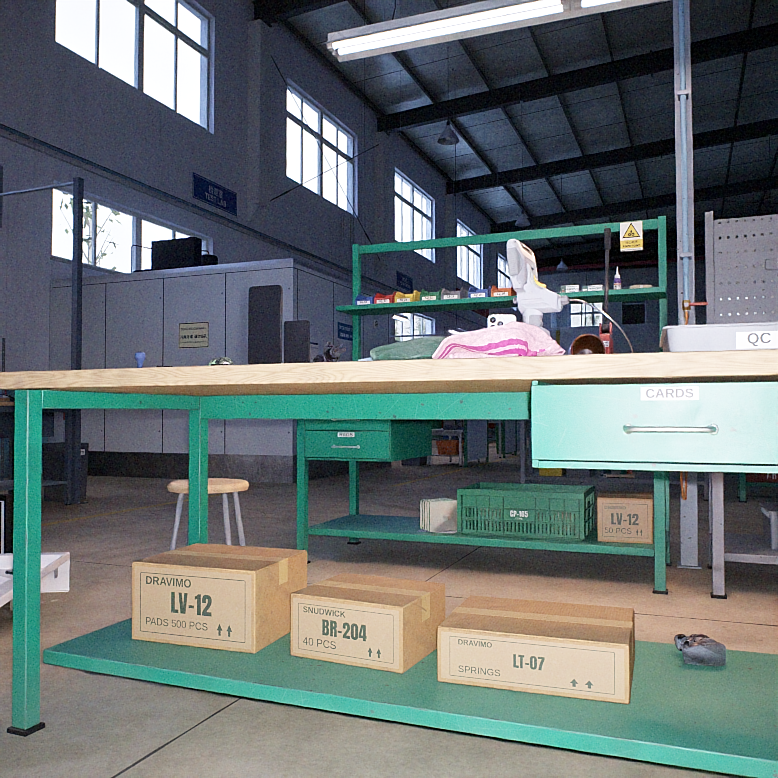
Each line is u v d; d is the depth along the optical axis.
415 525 3.929
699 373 1.190
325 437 3.722
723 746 1.307
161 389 1.801
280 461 8.218
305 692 1.581
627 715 1.445
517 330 1.377
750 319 3.652
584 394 1.285
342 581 1.941
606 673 1.514
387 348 1.614
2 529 3.553
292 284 8.221
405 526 3.894
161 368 1.581
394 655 1.690
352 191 18.454
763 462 1.180
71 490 6.297
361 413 2.186
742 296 3.668
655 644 1.891
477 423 11.157
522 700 1.524
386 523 4.002
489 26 3.668
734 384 1.198
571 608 1.782
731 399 1.199
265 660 1.775
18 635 1.765
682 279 3.718
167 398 2.251
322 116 16.951
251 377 1.498
